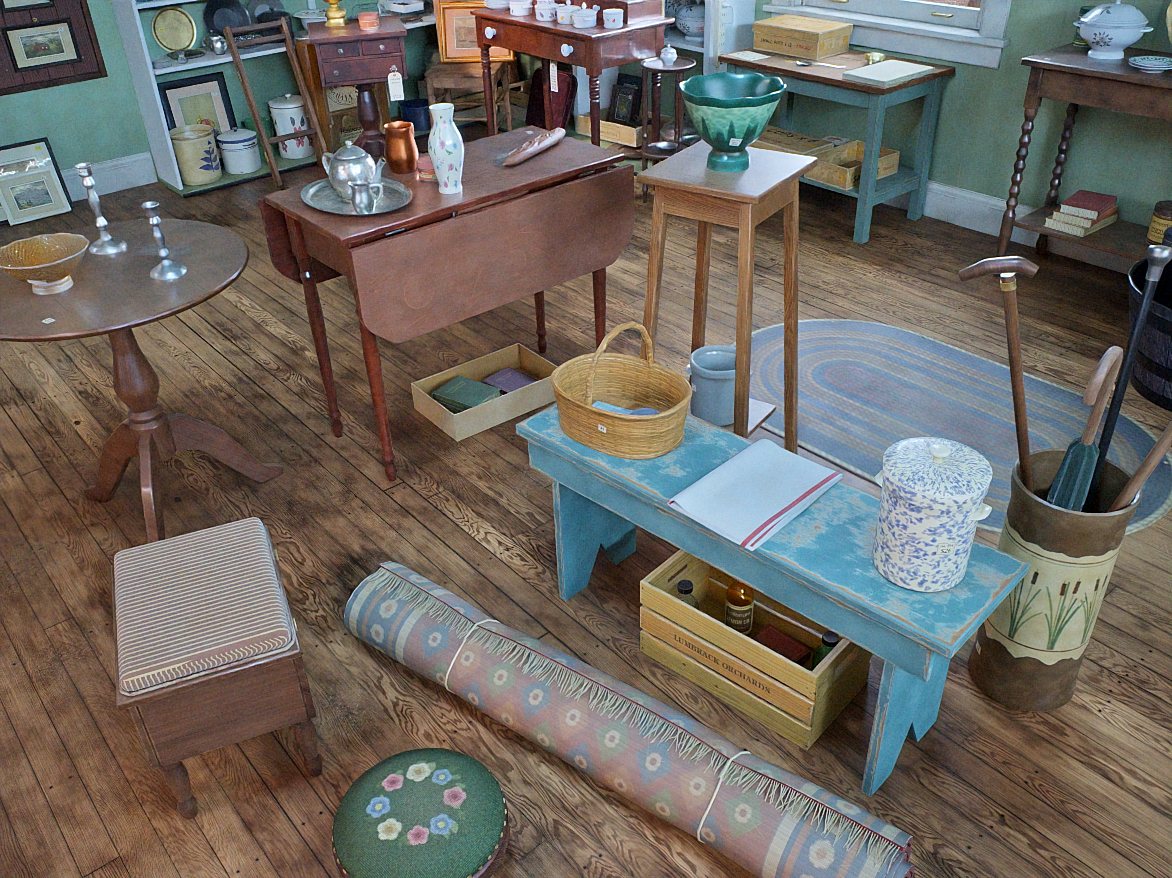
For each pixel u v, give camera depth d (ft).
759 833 5.460
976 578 5.551
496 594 7.791
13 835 6.112
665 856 5.834
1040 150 12.572
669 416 6.495
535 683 6.374
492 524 8.537
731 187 6.998
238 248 7.812
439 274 8.184
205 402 10.453
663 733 5.957
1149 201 11.797
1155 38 11.109
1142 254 11.030
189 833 6.080
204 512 8.830
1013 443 9.255
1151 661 6.967
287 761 6.509
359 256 7.639
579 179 8.784
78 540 8.557
